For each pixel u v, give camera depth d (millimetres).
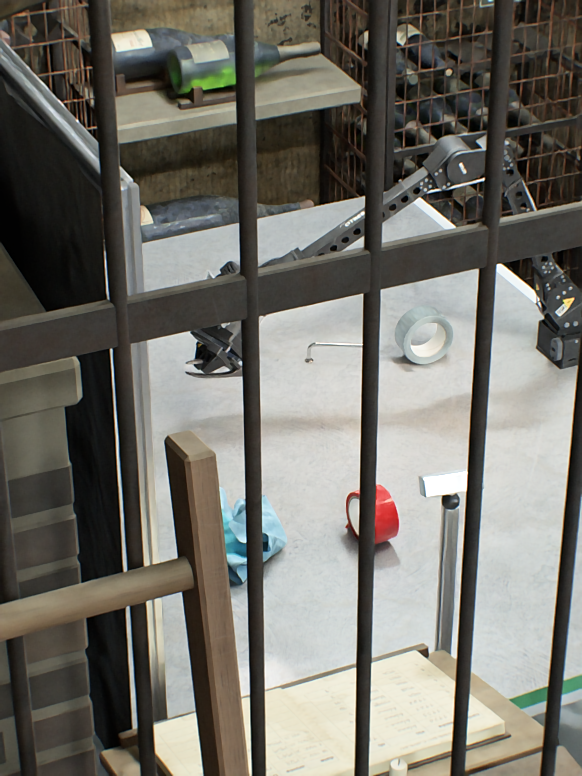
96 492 2345
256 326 1466
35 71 4536
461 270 1527
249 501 1558
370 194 1450
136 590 1514
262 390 3529
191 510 1496
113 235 1369
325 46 4799
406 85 5004
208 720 1590
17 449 1993
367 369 1538
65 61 4103
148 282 3913
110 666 2461
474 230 1512
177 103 4461
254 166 1391
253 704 1683
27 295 2078
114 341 1418
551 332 3596
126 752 2358
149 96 4500
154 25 4607
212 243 4071
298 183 5017
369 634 1697
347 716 2338
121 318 1408
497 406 3477
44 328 1385
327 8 4744
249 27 1328
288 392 3523
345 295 1489
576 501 1724
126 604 1516
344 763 2211
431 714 2316
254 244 1426
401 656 2490
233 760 1590
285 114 4509
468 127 4657
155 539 2294
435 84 5042
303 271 1460
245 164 1386
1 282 2105
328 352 3655
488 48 4887
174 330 1436
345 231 3327
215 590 1527
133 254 2073
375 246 1475
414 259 1500
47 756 2238
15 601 1490
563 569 1769
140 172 4800
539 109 5238
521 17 5038
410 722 2301
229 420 3436
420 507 3190
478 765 2221
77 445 2399
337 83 4572
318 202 5076
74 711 2218
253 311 1456
